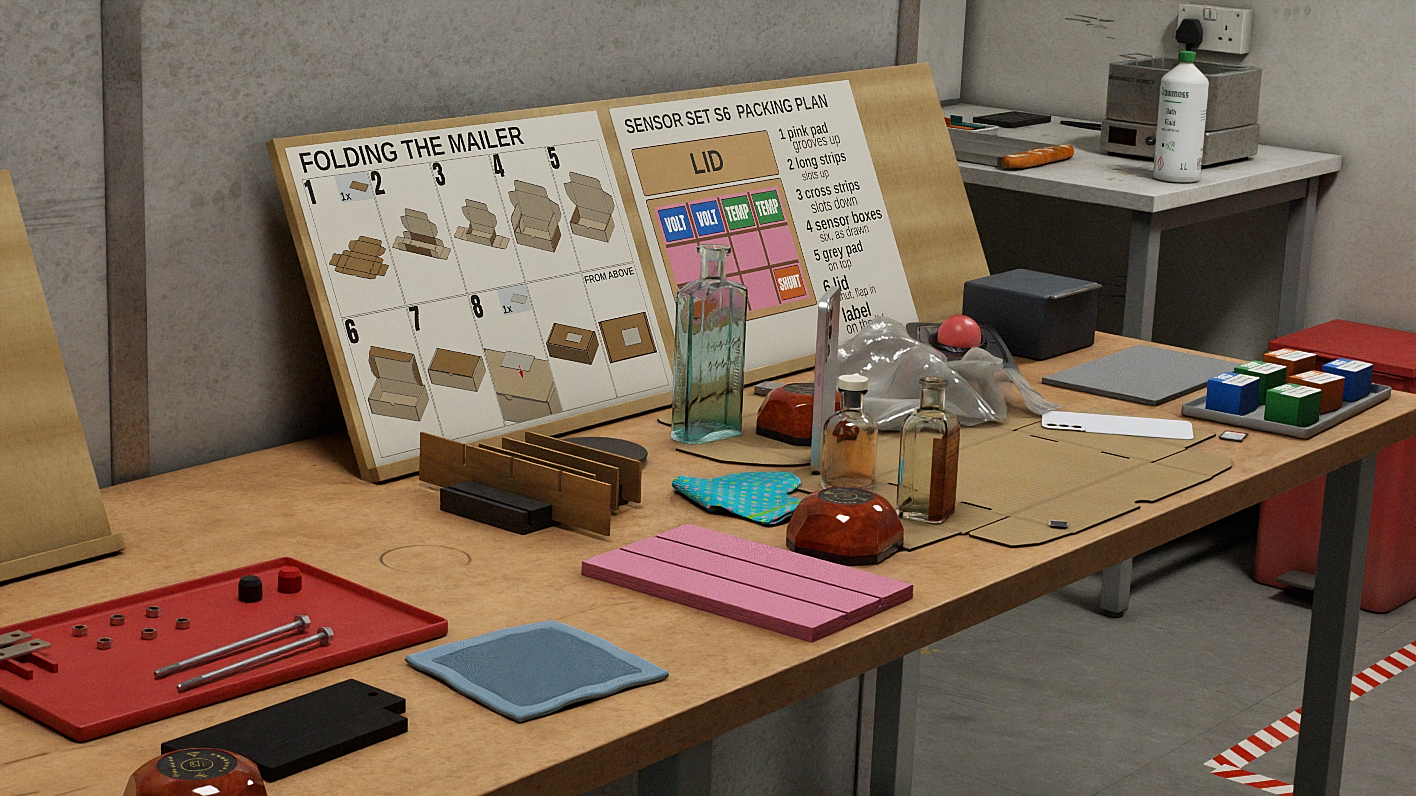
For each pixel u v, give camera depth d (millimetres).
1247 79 4635
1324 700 2746
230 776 1462
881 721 3156
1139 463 2362
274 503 2139
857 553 2032
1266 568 4745
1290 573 4679
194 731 1639
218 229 2229
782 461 2320
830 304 2246
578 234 2478
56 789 1541
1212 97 4549
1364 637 4486
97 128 2105
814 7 2856
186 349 2227
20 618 1836
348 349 2224
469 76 2440
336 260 2237
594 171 2516
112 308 2149
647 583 1942
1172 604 4624
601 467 2140
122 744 1614
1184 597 4667
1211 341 5092
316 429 2370
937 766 3828
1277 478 2391
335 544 2036
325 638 1794
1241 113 4643
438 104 2415
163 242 2183
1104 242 5215
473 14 2428
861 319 2786
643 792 1831
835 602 1907
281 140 2223
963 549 2088
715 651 1825
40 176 2069
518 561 2011
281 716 1644
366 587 1898
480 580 1961
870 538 2034
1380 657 4386
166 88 2154
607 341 2474
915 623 1925
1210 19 4926
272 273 2289
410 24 2365
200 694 1675
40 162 2067
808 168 2777
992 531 2131
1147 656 4345
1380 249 4821
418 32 2375
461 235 2359
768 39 2800
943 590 1982
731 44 2750
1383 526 4574
